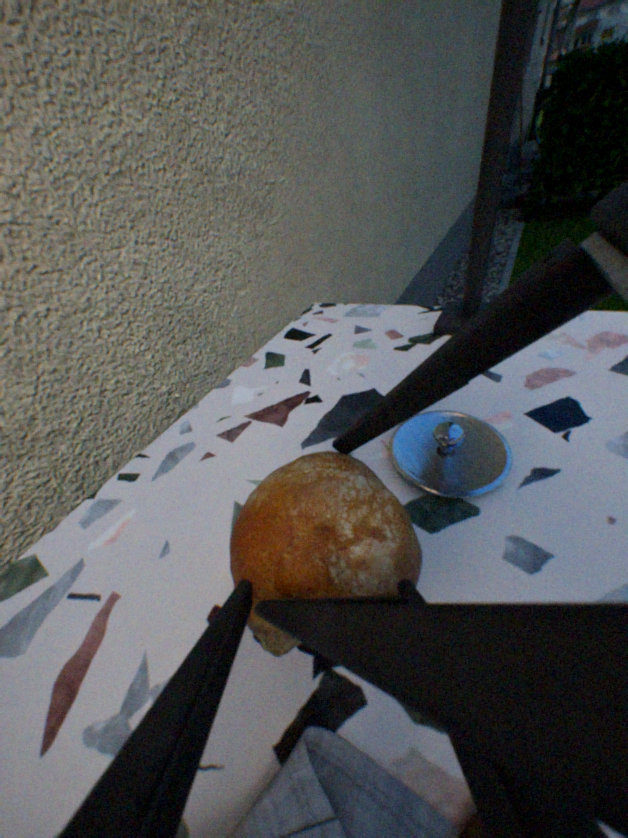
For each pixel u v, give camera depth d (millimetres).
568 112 2234
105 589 186
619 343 249
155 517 220
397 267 1210
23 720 145
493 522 166
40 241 299
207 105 414
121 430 406
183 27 368
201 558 188
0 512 316
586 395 216
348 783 108
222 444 263
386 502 136
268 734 123
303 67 551
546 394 225
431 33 1017
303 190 622
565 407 213
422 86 1045
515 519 164
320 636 69
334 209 735
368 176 847
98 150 323
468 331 108
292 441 247
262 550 125
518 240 2424
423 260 1519
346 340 352
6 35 253
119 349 383
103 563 200
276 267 601
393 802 103
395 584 118
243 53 443
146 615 169
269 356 364
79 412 359
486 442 202
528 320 95
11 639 176
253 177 506
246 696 134
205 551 191
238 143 468
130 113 340
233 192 479
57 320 323
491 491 179
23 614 186
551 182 2553
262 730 125
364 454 221
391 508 135
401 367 290
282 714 127
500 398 232
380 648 52
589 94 2175
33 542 346
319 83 596
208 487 230
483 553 156
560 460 184
